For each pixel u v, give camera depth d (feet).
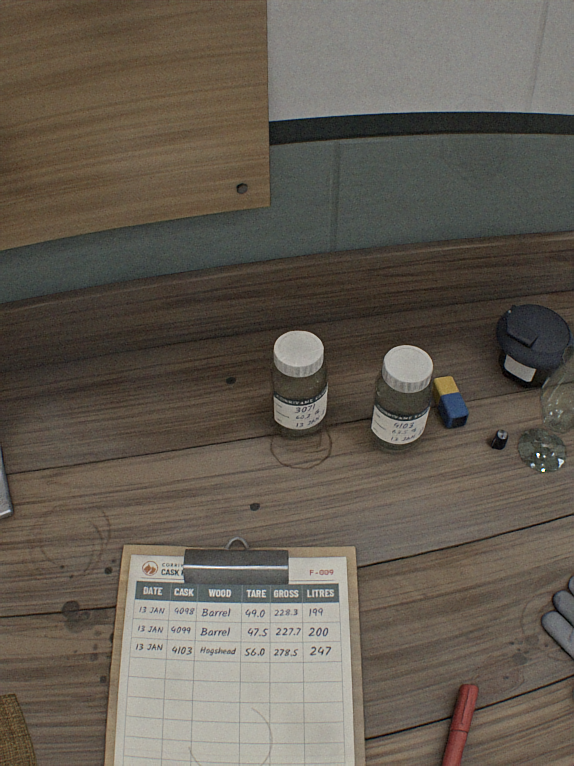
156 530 2.140
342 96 2.084
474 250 2.617
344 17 1.851
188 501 2.215
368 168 2.335
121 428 2.405
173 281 2.434
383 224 2.553
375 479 2.282
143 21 1.663
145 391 2.519
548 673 1.810
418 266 2.626
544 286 2.869
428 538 2.134
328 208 2.442
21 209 2.053
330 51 1.942
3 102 1.736
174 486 2.252
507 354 2.429
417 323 2.770
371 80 2.053
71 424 2.411
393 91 2.100
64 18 1.585
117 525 2.146
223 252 2.498
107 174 2.043
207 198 2.211
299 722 1.719
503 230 2.695
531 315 2.472
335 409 2.476
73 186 2.043
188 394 2.513
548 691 1.768
